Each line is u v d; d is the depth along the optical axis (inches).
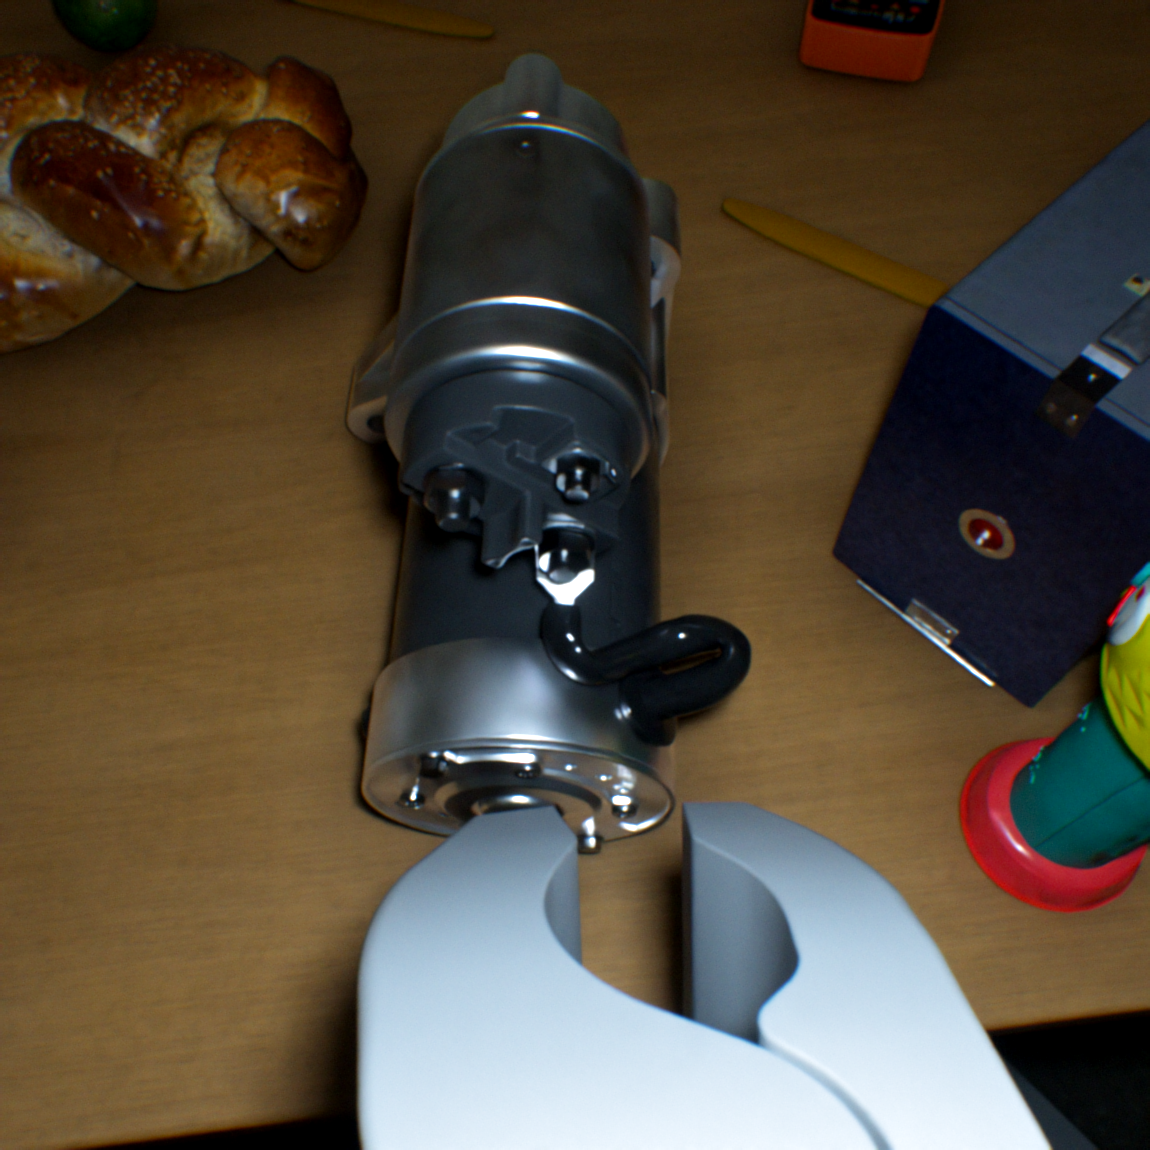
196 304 18.42
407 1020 4.56
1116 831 11.33
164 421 17.24
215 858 13.83
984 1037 4.29
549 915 5.82
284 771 14.35
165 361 17.84
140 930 13.43
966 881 13.30
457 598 11.64
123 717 14.82
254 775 14.34
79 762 14.53
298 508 16.34
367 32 21.77
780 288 18.05
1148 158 11.80
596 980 4.78
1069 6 21.25
